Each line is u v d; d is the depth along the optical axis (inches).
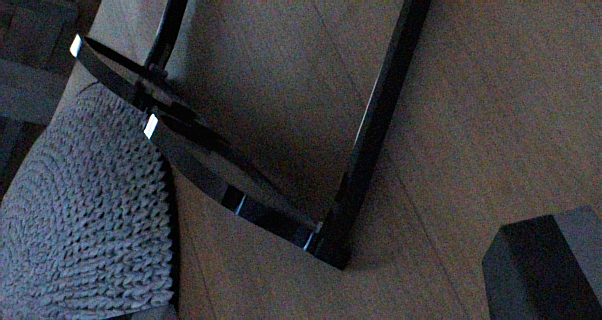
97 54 12.36
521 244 2.83
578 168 8.22
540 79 8.70
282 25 12.24
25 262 14.44
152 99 11.93
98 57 12.17
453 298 9.19
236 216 12.50
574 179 8.24
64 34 99.22
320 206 11.08
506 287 2.70
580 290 2.48
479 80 9.31
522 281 2.61
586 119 8.23
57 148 15.14
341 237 10.31
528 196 8.62
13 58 111.08
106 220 13.82
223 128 13.07
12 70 74.46
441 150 9.60
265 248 11.86
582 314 2.37
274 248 11.71
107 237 13.72
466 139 9.34
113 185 14.05
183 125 11.51
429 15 10.02
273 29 12.40
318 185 11.17
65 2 96.31
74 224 14.01
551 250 2.74
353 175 10.13
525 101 8.81
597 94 8.17
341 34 11.21
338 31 11.26
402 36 9.89
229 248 12.53
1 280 14.90
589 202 8.08
